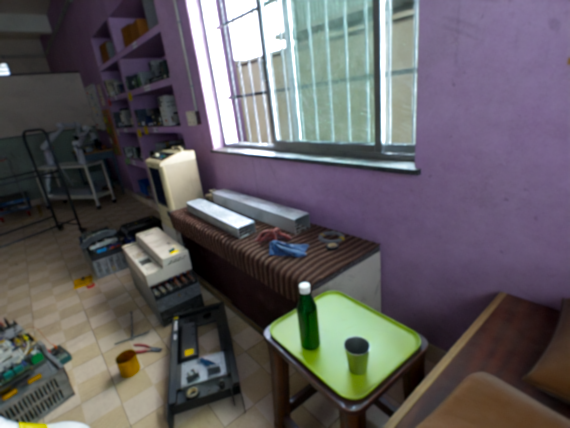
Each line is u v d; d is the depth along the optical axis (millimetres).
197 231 2075
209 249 2004
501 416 672
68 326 2167
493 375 857
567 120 912
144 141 4142
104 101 4927
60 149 5748
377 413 1338
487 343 960
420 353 957
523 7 910
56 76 5508
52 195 5208
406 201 1393
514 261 1132
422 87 1193
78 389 1646
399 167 1350
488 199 1136
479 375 777
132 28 3397
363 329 1073
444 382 855
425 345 982
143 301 2347
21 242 3889
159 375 1670
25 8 5903
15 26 6134
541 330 983
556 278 1050
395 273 1561
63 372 1566
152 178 2749
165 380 1634
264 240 1721
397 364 921
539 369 760
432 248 1365
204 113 2565
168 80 2901
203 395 1439
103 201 5341
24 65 7976
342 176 1634
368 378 891
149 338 1954
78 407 1542
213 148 2629
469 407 697
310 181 1834
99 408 1522
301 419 1353
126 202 5101
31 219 4815
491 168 1098
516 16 928
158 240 2327
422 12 1116
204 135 2682
